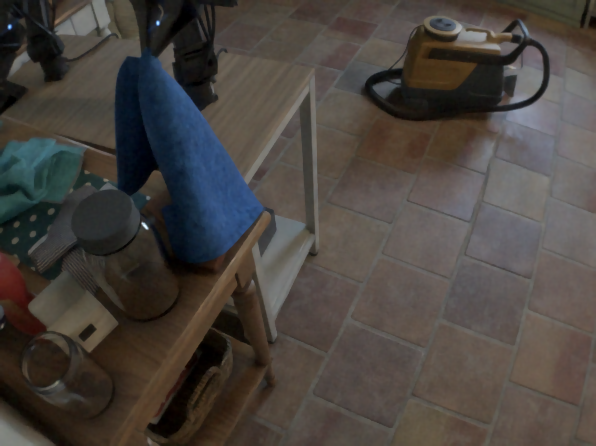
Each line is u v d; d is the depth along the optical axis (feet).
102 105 3.137
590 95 6.723
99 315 1.830
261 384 4.280
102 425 1.697
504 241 5.104
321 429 4.002
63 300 1.758
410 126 6.306
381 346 4.453
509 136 6.137
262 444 3.938
